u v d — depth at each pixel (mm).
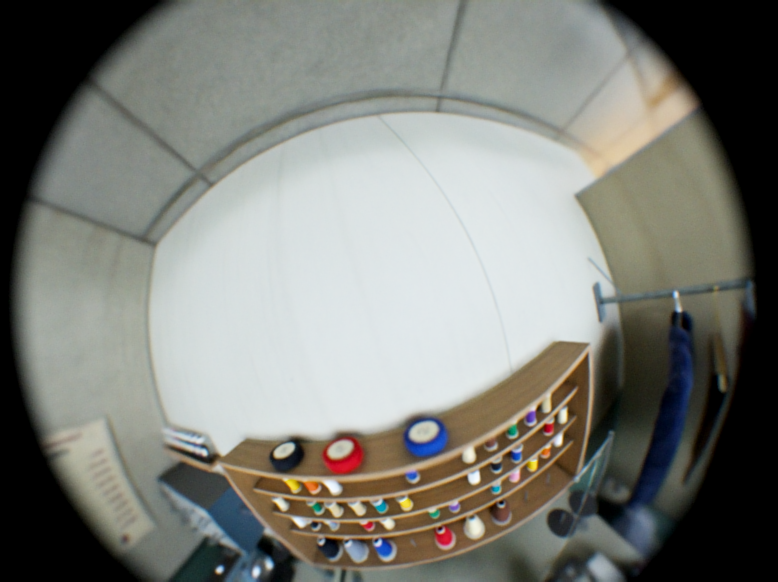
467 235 316
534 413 198
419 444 176
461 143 373
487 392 262
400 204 326
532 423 194
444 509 180
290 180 348
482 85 247
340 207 327
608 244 281
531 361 269
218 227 336
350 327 292
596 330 275
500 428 158
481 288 299
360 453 194
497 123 427
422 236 315
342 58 154
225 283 308
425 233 316
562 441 182
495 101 312
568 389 202
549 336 281
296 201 334
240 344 286
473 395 269
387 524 161
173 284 314
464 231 317
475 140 381
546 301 294
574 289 297
